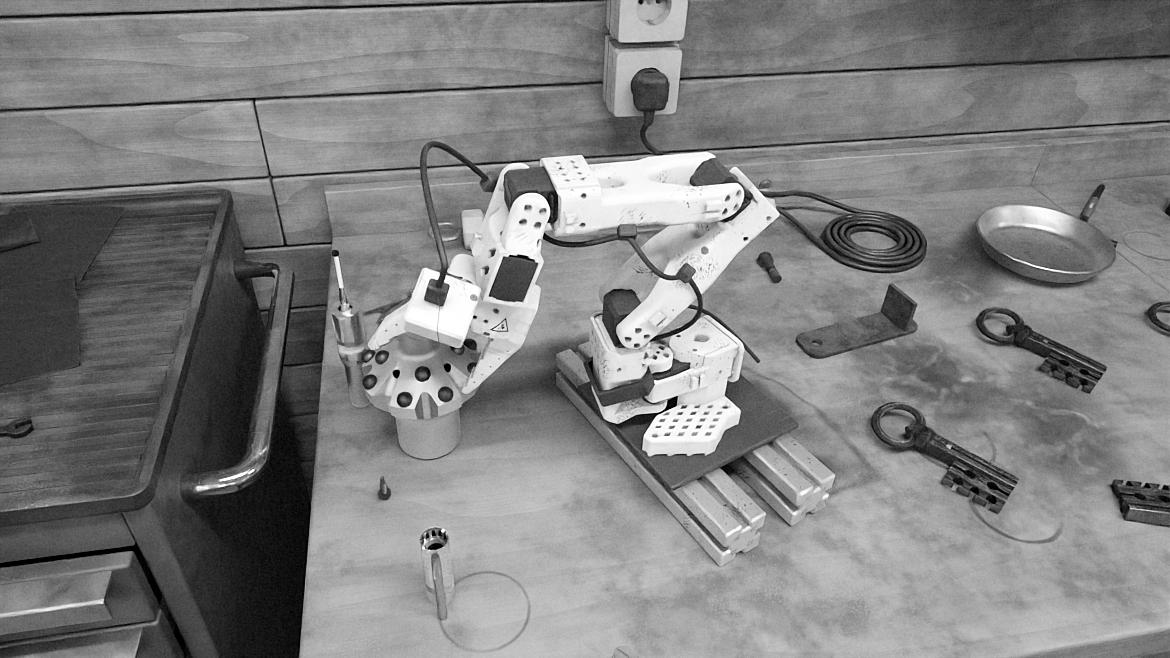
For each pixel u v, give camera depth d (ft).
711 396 2.236
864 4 3.170
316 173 3.167
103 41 2.740
